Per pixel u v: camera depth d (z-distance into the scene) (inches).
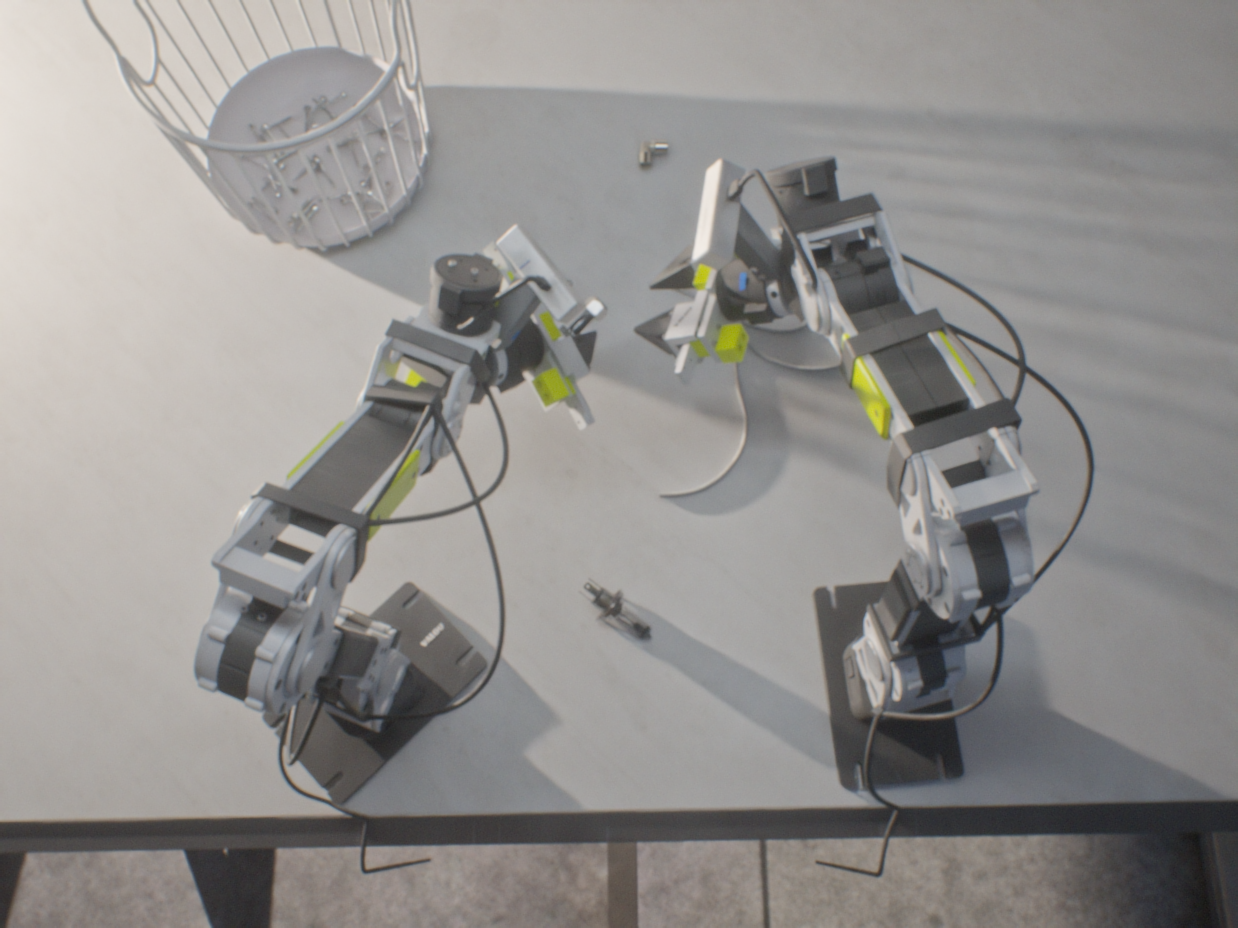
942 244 52.88
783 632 47.62
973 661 47.14
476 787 45.94
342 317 52.24
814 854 76.03
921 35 56.33
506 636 47.75
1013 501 30.59
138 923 75.38
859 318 35.29
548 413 50.69
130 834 45.71
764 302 40.43
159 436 50.64
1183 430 50.00
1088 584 48.03
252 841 45.56
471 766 46.19
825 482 49.54
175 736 46.72
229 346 51.89
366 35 56.82
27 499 49.86
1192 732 46.16
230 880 76.10
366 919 75.24
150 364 51.68
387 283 52.72
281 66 54.57
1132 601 47.79
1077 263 52.49
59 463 50.33
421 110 53.51
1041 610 47.73
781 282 40.38
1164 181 53.69
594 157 54.54
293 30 56.98
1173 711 46.42
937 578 32.62
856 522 48.98
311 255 53.21
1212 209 53.21
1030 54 55.90
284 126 55.03
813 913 74.94
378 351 37.14
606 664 47.33
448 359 37.46
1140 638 47.32
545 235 53.34
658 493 49.50
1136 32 56.19
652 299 52.27
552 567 48.60
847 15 56.74
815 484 49.52
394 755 46.36
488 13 57.10
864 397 34.41
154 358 51.77
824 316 36.09
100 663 47.66
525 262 38.09
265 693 31.51
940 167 54.10
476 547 48.91
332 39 56.78
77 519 49.55
